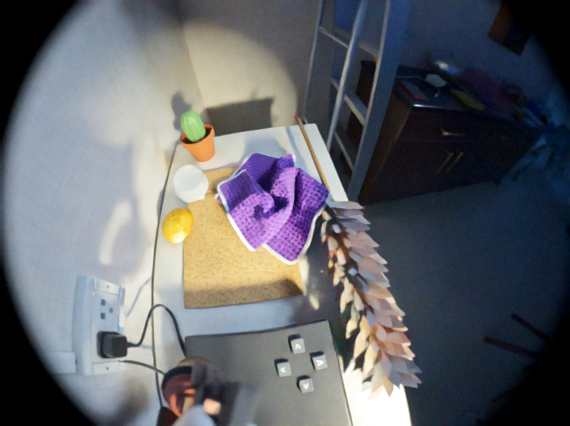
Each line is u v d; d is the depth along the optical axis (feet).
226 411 0.229
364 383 0.670
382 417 0.626
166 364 0.761
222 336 0.769
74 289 0.461
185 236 1.131
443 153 2.807
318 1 1.783
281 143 1.650
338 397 0.621
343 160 4.402
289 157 1.397
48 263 0.367
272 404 0.605
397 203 4.446
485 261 3.553
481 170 3.667
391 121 2.385
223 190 1.319
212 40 2.010
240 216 1.171
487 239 3.869
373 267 0.921
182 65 1.855
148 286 0.996
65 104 0.457
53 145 0.424
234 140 1.675
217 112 3.031
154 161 1.309
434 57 2.246
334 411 0.583
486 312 2.893
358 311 0.817
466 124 2.238
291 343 0.757
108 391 0.394
